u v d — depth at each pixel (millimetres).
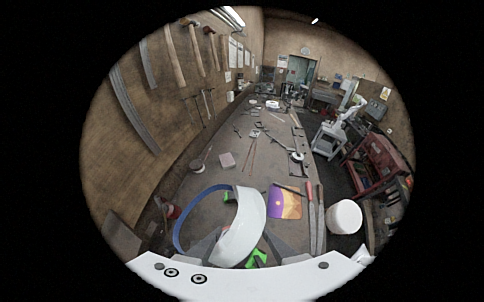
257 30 1095
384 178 672
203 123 514
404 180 422
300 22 1151
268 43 2056
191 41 210
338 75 2231
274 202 421
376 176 1223
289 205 409
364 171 1266
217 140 711
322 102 3260
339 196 1224
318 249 265
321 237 296
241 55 791
